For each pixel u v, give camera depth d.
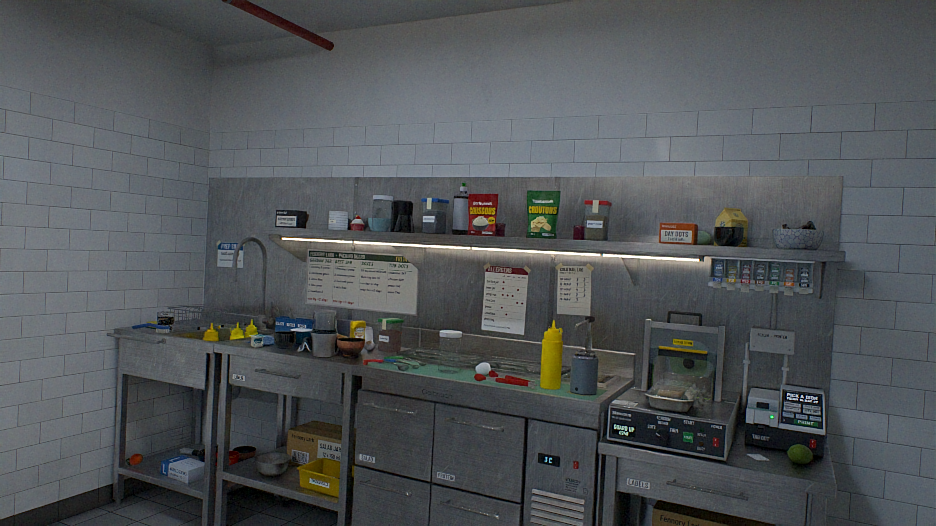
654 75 2.664
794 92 2.435
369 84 3.293
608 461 2.206
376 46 3.275
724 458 2.028
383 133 3.254
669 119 2.637
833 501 2.371
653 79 2.666
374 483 2.628
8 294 2.862
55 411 3.077
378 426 2.621
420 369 2.622
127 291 3.377
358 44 3.325
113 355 3.327
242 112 3.679
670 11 2.637
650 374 2.428
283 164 3.542
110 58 3.223
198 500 3.449
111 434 3.341
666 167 2.641
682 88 2.615
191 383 3.063
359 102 3.320
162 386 3.600
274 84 3.574
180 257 3.659
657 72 2.659
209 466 3.030
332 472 2.976
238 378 2.962
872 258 2.321
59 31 2.995
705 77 2.576
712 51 2.565
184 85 3.619
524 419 2.342
